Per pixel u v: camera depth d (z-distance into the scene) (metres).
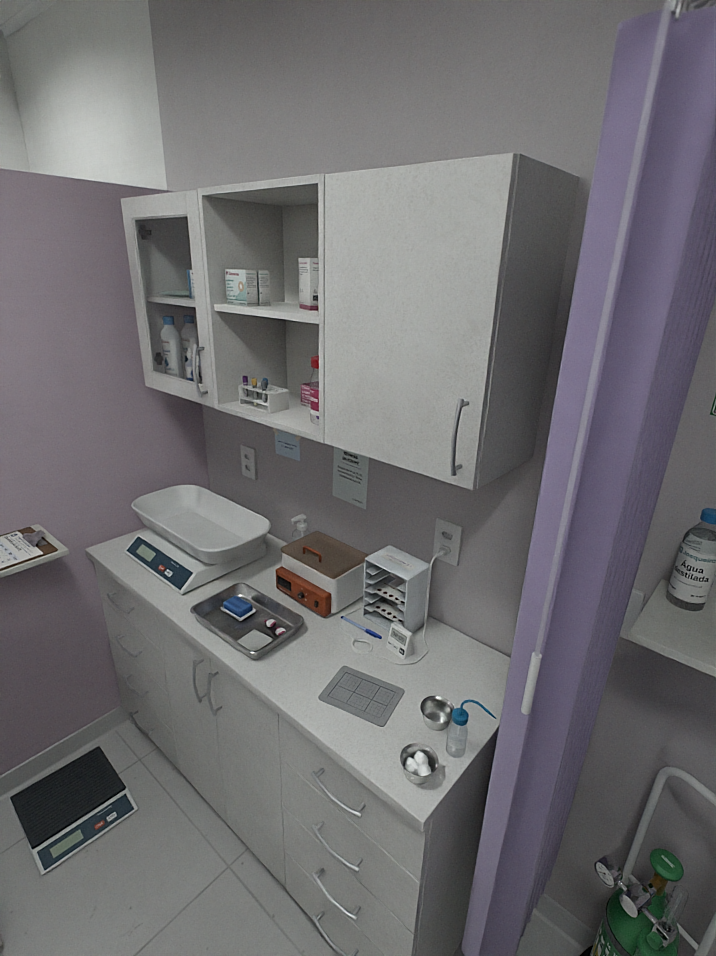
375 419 1.147
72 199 1.576
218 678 1.476
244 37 1.450
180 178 1.807
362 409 1.165
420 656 1.413
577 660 0.842
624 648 1.206
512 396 1.047
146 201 1.496
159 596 1.631
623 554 0.865
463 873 1.344
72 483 1.809
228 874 1.703
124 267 1.743
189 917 1.588
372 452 1.181
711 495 1.004
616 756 1.299
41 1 2.051
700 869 1.233
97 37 1.899
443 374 1.001
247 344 1.560
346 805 1.141
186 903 1.623
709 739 1.135
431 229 0.934
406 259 0.985
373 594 1.556
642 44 0.552
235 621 1.527
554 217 0.970
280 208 1.517
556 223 0.983
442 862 1.169
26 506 1.717
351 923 1.349
